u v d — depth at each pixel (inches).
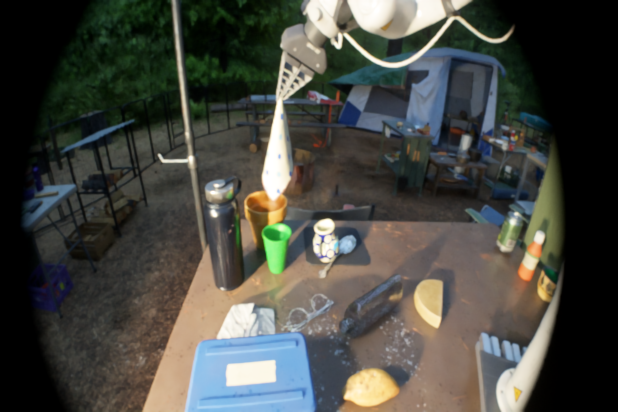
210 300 25.26
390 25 14.03
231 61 362.93
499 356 18.00
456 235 35.97
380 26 13.68
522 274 28.09
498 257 31.74
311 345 21.56
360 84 259.59
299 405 14.16
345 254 31.56
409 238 35.08
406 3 13.96
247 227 36.34
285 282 27.60
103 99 248.32
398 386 17.57
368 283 27.78
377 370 17.67
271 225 28.55
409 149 133.92
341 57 499.49
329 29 16.64
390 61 241.55
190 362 19.85
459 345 21.31
